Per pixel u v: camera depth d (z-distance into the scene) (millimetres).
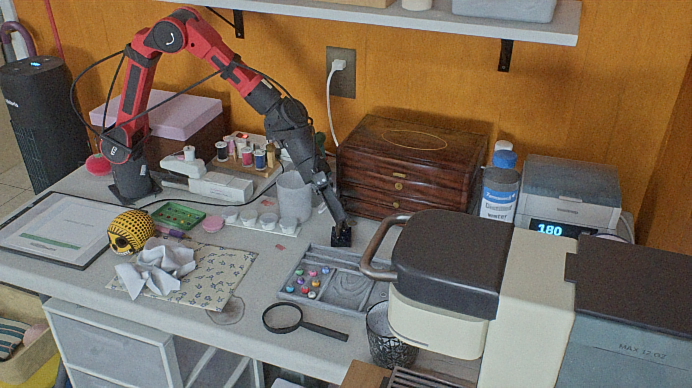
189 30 1016
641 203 1213
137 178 1217
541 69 1142
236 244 1112
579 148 1196
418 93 1260
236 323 936
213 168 1356
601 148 1180
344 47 1266
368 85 1293
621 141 1158
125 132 1134
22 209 1211
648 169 1168
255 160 1319
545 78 1148
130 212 1073
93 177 1320
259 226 1156
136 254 1082
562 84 1142
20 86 1339
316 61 1308
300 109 1095
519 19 951
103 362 1787
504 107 1208
